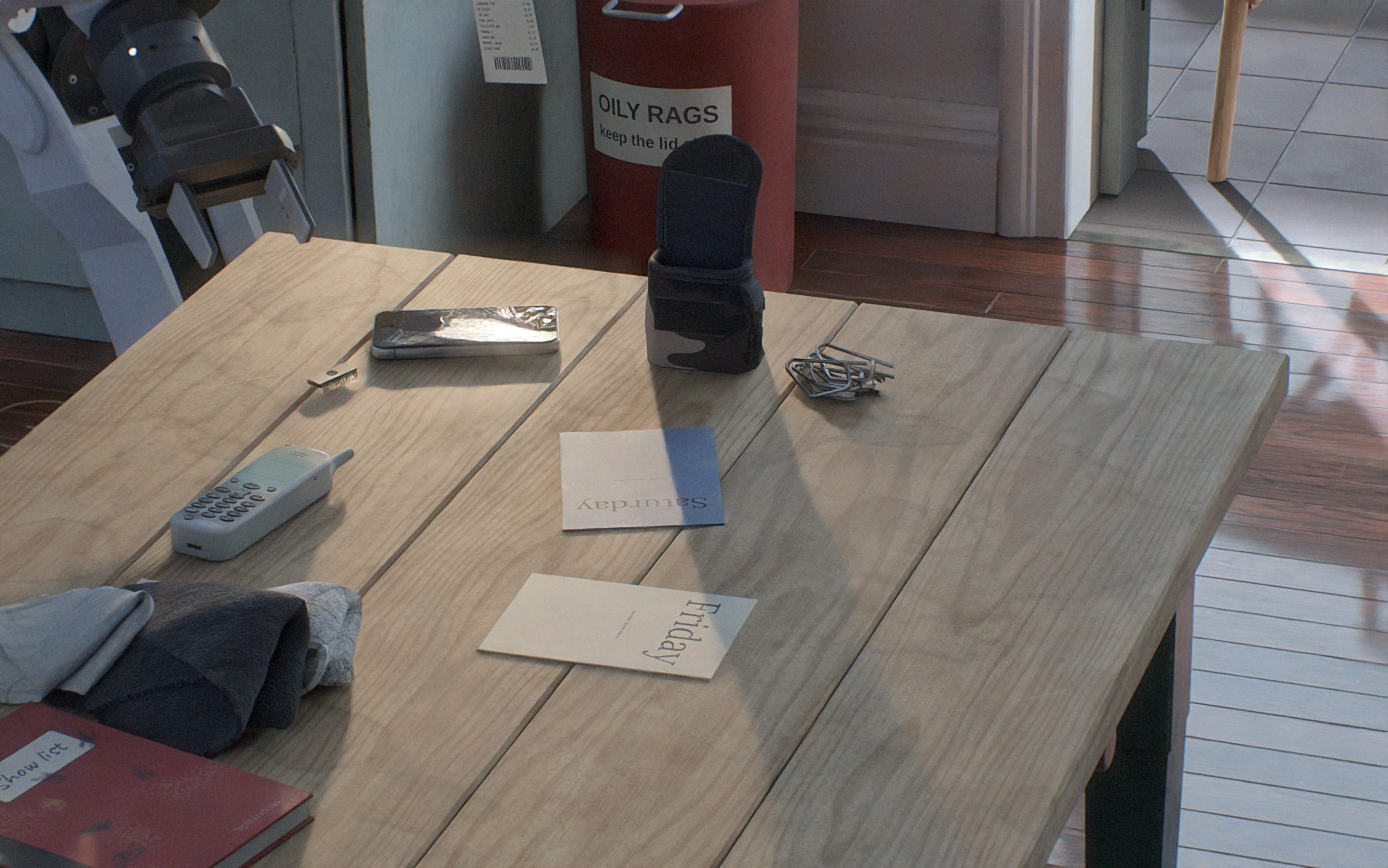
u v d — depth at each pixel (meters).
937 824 2.164
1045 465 2.581
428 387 2.717
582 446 2.620
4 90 3.050
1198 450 2.598
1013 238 4.914
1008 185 4.889
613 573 2.451
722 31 4.541
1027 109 4.847
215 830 2.138
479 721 2.281
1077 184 4.924
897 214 4.965
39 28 3.063
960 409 2.665
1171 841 2.833
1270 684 3.843
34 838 2.134
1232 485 2.587
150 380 2.737
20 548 2.501
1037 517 2.511
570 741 2.258
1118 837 2.811
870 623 2.383
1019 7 4.787
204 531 2.468
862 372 2.694
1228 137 5.052
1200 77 5.439
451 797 2.202
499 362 2.753
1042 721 2.268
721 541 2.489
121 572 2.472
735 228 2.717
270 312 2.844
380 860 2.142
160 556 2.486
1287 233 4.910
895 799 2.190
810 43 4.932
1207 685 3.844
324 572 2.461
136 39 2.799
